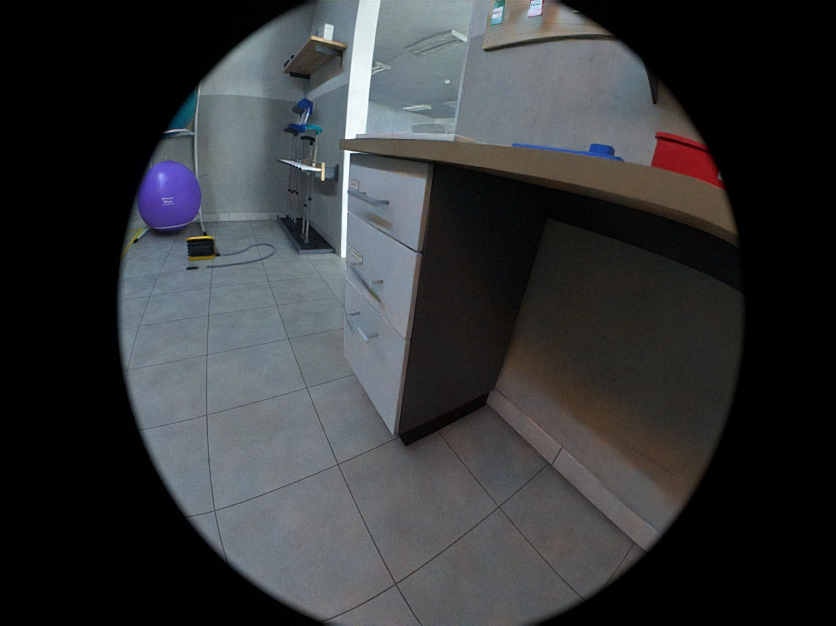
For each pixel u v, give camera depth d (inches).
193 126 85.39
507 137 32.85
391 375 28.20
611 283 25.82
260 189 110.15
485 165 13.47
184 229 90.72
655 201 8.00
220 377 36.68
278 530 22.35
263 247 85.57
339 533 23.40
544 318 32.50
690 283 20.30
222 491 23.88
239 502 23.51
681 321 21.21
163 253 69.79
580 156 9.73
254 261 74.29
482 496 28.94
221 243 83.28
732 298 17.58
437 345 27.73
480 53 33.65
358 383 41.10
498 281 29.24
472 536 25.07
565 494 30.13
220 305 52.54
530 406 35.80
